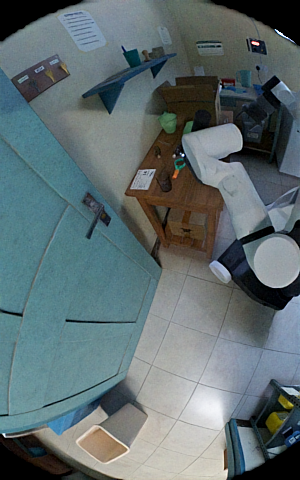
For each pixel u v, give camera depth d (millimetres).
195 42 879
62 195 429
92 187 532
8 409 228
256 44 537
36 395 355
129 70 464
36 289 392
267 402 616
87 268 596
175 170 800
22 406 284
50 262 430
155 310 1318
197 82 807
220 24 500
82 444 539
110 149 691
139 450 728
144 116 836
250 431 491
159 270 1356
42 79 279
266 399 692
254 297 1001
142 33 489
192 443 677
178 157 855
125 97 646
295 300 954
